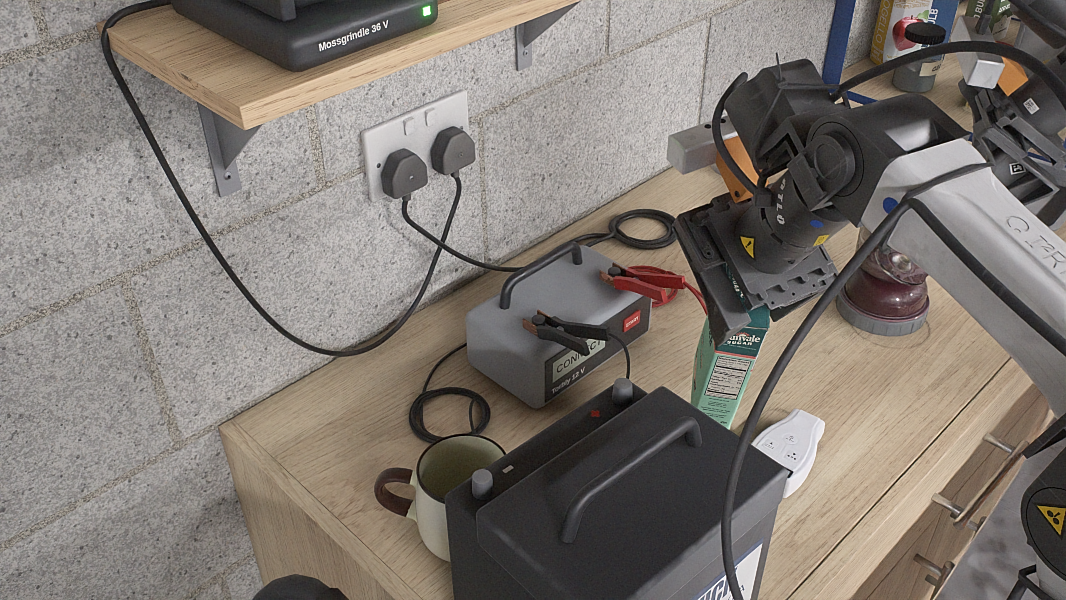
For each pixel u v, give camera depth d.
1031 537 0.534
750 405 1.066
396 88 1.028
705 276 0.766
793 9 1.548
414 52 0.732
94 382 0.918
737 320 0.759
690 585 0.710
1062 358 0.504
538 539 0.689
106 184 0.840
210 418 1.043
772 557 0.903
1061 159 0.891
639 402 0.800
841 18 1.641
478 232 1.228
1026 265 0.519
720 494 0.720
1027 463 1.045
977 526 1.166
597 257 1.150
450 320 1.194
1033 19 0.827
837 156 0.597
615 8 1.228
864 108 0.602
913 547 1.105
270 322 1.013
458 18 0.765
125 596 1.068
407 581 0.888
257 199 0.962
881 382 1.092
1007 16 1.833
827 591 0.888
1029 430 1.358
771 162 0.690
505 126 1.180
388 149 1.043
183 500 1.068
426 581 0.888
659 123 1.414
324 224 1.038
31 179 0.791
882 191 0.579
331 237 1.054
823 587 0.877
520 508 0.712
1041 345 0.516
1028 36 1.690
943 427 1.034
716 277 0.768
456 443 0.916
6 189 0.780
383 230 1.106
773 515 0.763
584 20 1.196
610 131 1.337
